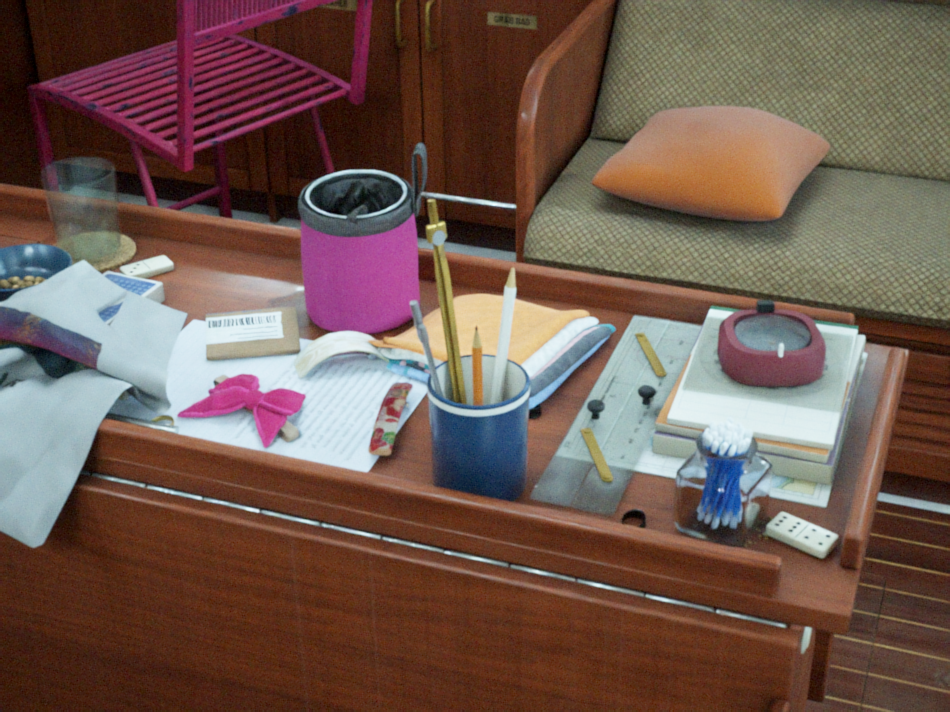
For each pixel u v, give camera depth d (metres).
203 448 1.136
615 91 2.574
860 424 1.202
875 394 1.242
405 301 1.344
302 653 1.178
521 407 1.075
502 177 3.001
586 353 1.281
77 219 1.546
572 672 1.086
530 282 1.391
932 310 2.136
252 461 1.124
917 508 2.333
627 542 1.036
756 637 1.011
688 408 1.164
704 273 2.235
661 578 1.040
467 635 1.105
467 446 1.075
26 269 1.423
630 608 1.039
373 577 1.110
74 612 1.253
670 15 2.572
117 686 1.282
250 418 1.221
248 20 2.383
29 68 3.282
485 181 3.019
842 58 2.469
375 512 1.105
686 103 2.526
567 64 2.400
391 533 1.109
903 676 2.006
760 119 2.300
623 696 1.080
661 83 2.546
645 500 1.116
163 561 1.182
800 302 2.203
